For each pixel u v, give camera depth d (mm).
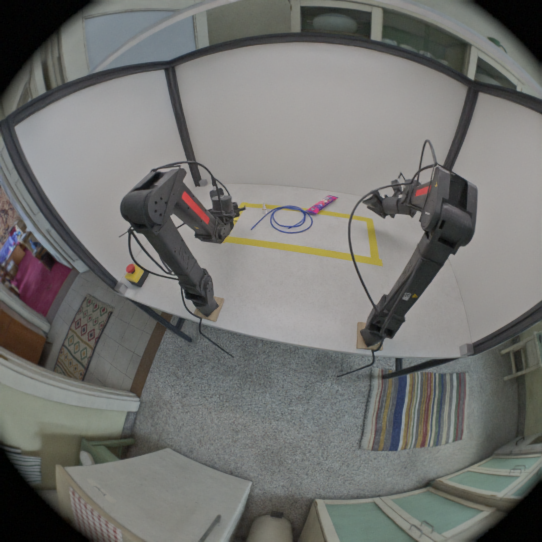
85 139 305
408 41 401
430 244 248
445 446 623
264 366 1114
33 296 1347
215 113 689
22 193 537
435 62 257
